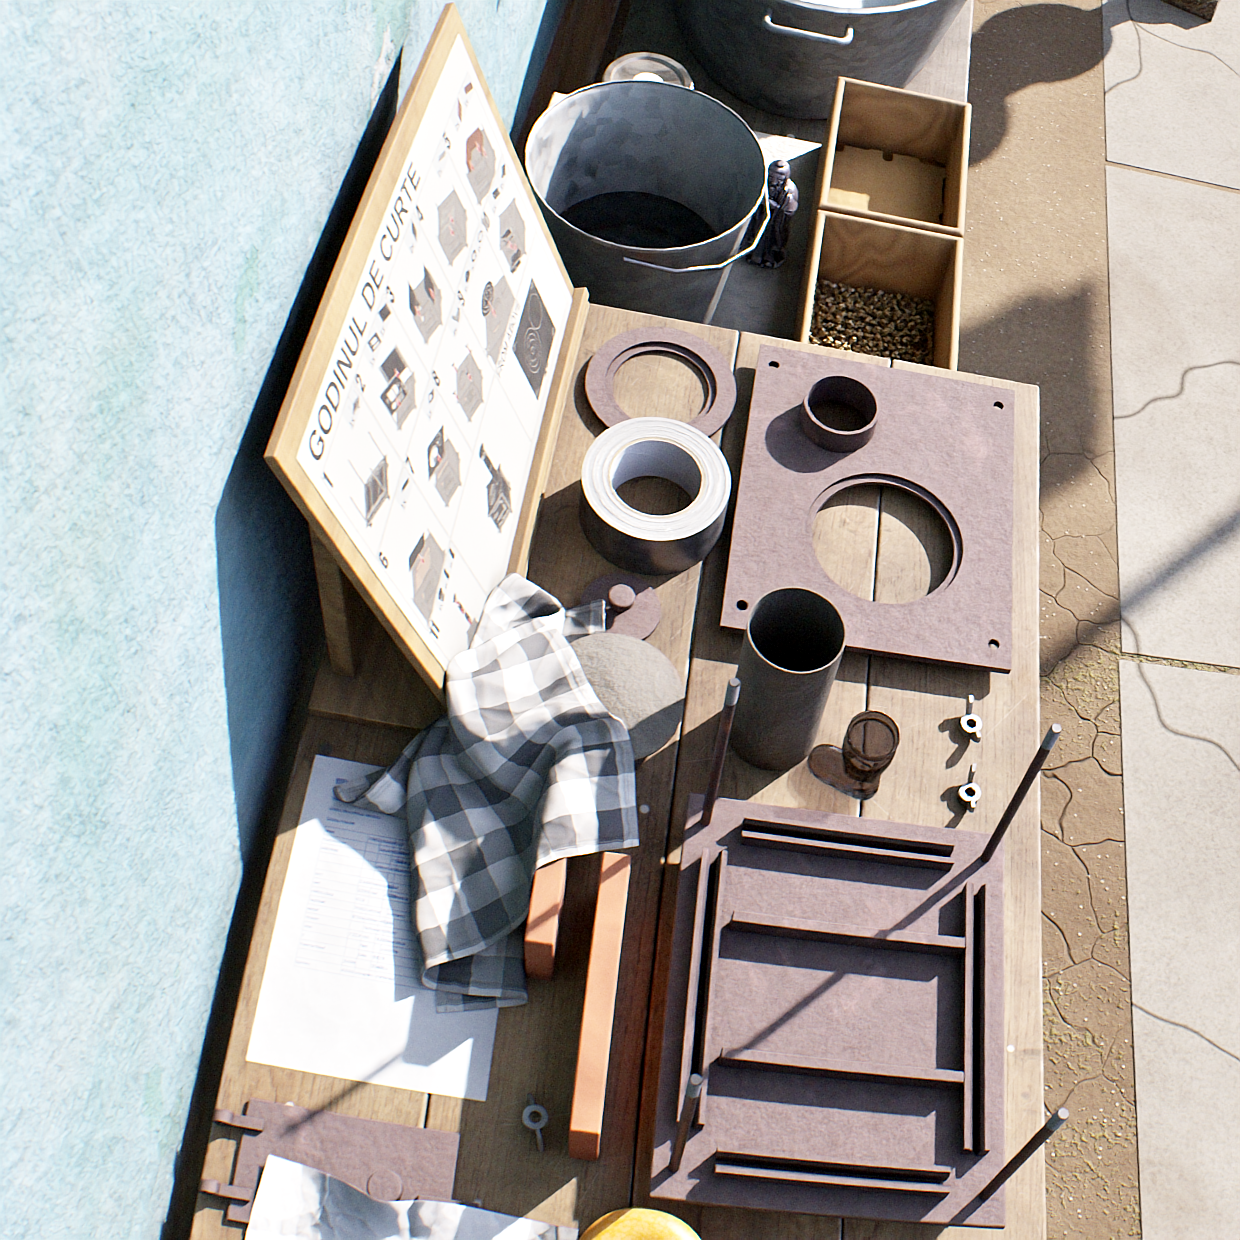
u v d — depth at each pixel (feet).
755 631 3.929
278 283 3.170
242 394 3.027
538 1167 3.228
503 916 3.500
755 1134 3.324
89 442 2.201
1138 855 6.883
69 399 2.095
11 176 1.776
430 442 3.690
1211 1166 6.059
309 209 3.319
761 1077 3.414
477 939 3.460
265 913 3.357
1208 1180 6.017
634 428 4.396
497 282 4.160
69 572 2.179
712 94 7.031
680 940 3.558
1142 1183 5.930
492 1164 3.195
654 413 4.654
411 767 3.616
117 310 2.243
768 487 4.545
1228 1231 5.899
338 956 3.361
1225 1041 6.437
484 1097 3.284
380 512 3.405
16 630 1.989
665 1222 3.138
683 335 4.838
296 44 2.965
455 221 3.913
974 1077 3.578
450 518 3.765
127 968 2.612
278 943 3.325
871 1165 3.316
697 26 6.861
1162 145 10.019
